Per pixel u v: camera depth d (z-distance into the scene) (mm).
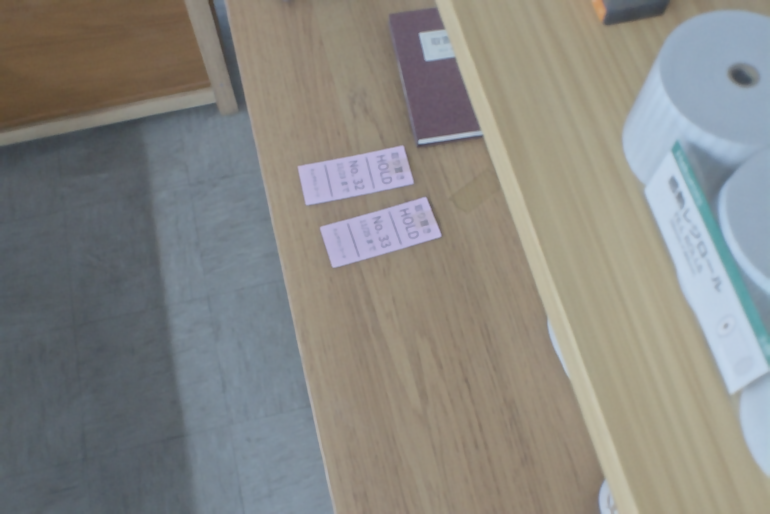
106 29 1599
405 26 901
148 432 1605
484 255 799
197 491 1555
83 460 1585
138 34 1632
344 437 727
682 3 446
